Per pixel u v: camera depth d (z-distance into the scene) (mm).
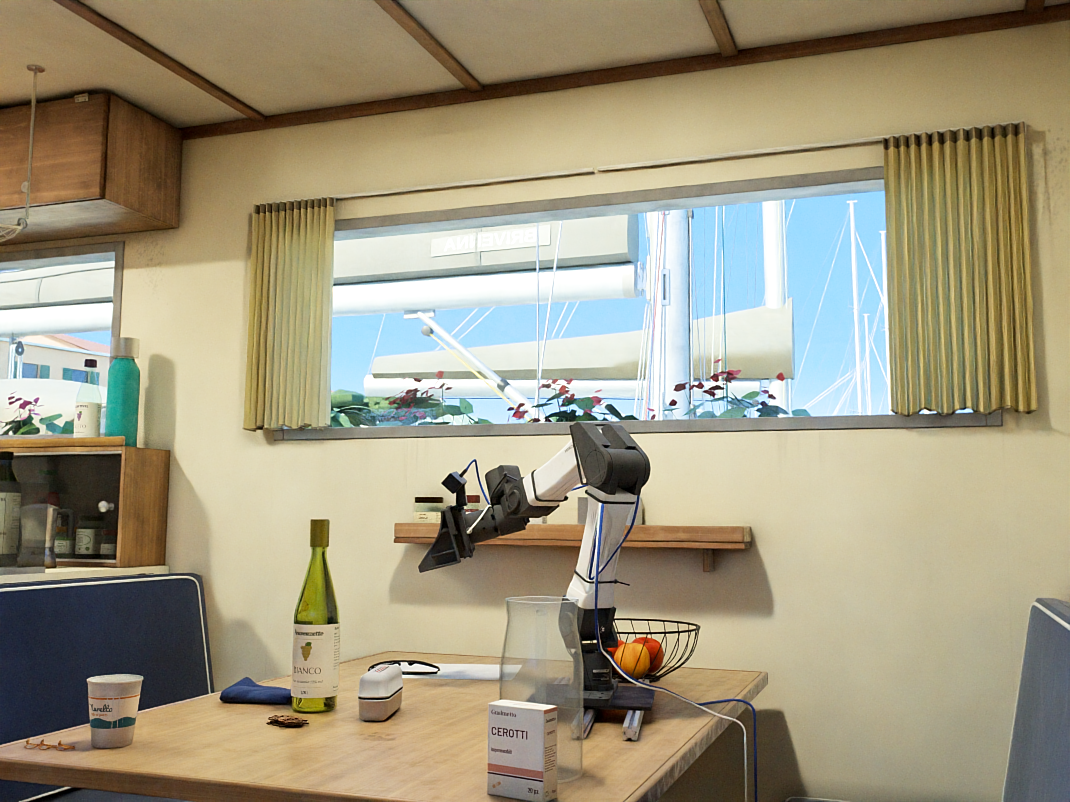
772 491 2280
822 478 2247
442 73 2545
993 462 2139
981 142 2190
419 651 2518
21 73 2568
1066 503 2086
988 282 2148
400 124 2688
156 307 2886
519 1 2187
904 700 2148
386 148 2694
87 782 1316
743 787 2236
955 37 2251
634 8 2214
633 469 1702
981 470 2145
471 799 1184
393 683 1671
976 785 2088
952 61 2248
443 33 2335
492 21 2276
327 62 2489
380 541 2583
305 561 2647
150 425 2851
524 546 2456
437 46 2373
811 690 2210
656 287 5178
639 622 2347
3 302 6606
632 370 10961
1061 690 1467
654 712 1724
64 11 2250
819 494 2246
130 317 2912
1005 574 2110
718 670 2209
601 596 1731
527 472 2473
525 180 2554
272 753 1406
